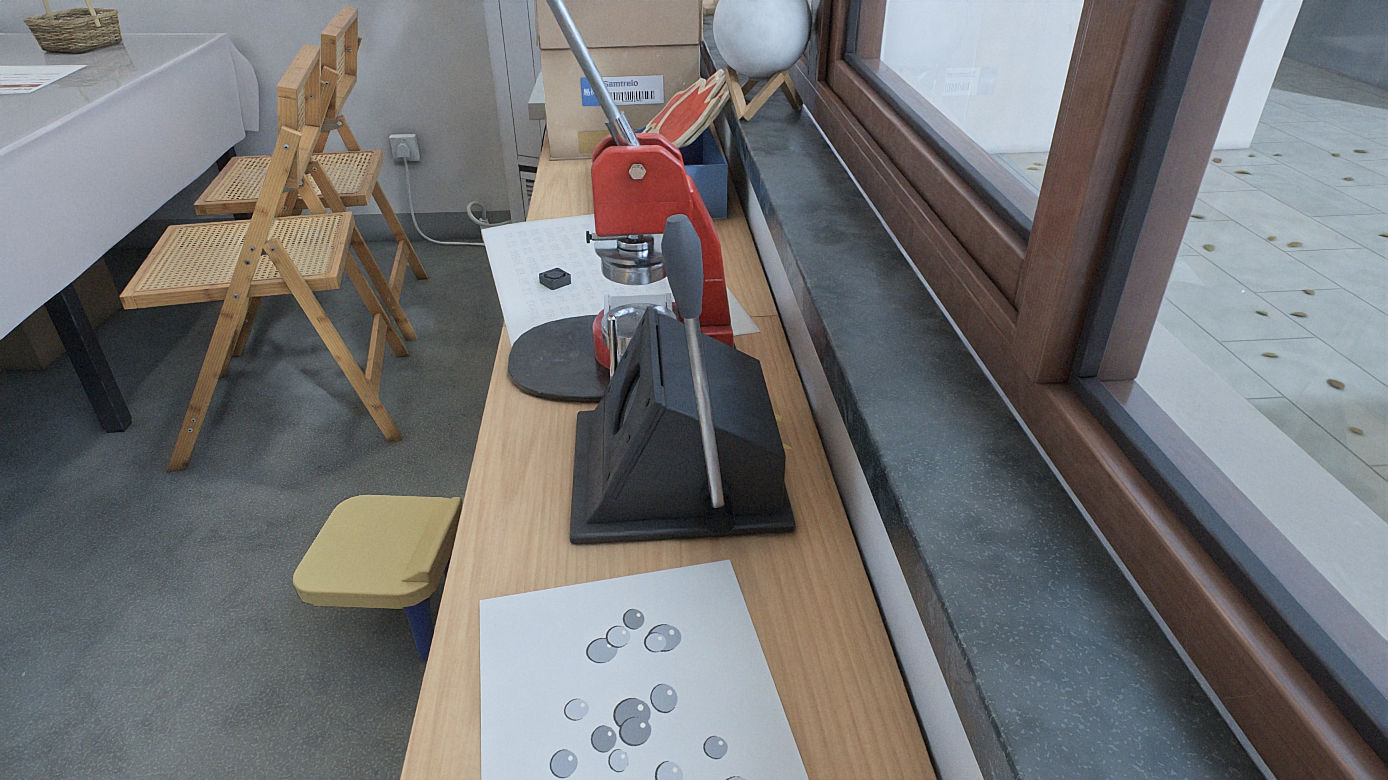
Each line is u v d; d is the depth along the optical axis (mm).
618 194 890
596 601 703
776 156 1108
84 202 2048
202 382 2016
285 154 1798
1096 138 490
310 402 2371
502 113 2743
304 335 2684
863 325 731
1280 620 397
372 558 1576
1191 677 430
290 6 2840
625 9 1515
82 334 2106
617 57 1556
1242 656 399
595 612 693
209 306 2847
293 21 2864
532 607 698
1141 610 465
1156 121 474
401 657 1641
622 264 934
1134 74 471
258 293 1958
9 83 2257
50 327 2537
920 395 641
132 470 2125
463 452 2177
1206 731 404
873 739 598
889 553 673
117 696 1578
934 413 621
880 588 704
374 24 2885
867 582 721
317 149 2724
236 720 1531
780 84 1219
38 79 2295
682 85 1600
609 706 619
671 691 629
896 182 873
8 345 2468
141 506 2013
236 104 2836
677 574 727
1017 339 599
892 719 611
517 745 594
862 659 654
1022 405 609
